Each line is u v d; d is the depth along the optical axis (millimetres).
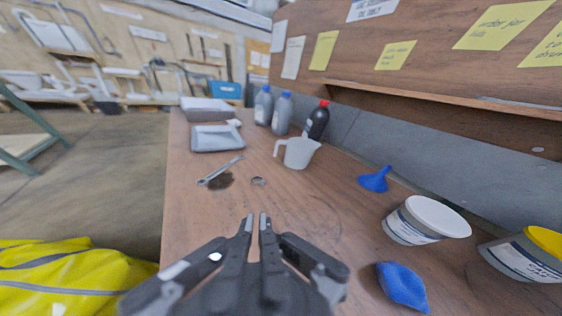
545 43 227
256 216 277
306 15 587
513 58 251
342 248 246
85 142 1634
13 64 1988
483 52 274
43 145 1265
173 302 74
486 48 270
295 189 360
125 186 1181
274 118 660
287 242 118
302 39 633
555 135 238
